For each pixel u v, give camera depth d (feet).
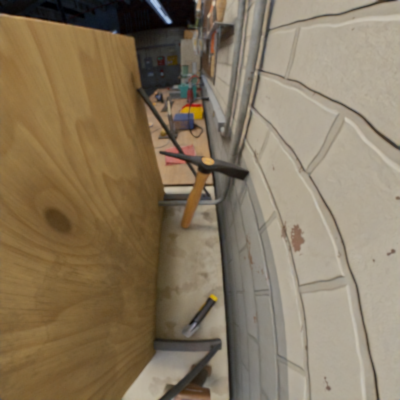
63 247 0.328
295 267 0.447
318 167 0.342
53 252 0.284
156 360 0.897
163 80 18.991
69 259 0.346
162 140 2.939
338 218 0.276
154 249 1.396
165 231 1.736
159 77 18.439
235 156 1.096
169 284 1.381
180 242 1.662
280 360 0.376
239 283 1.140
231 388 0.893
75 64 0.252
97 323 0.397
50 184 0.286
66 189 0.355
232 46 0.890
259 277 0.758
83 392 0.170
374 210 0.172
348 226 0.242
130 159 0.865
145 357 0.714
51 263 0.269
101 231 0.558
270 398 0.314
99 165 0.539
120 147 0.717
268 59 0.457
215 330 1.115
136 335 0.695
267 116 0.610
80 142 0.398
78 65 0.266
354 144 0.206
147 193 1.242
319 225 0.347
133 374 0.486
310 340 0.274
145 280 1.054
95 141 0.488
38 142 0.222
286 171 0.519
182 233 1.729
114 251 0.655
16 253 0.165
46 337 0.168
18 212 0.182
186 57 6.481
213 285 1.389
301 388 0.206
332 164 0.286
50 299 0.230
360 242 0.203
